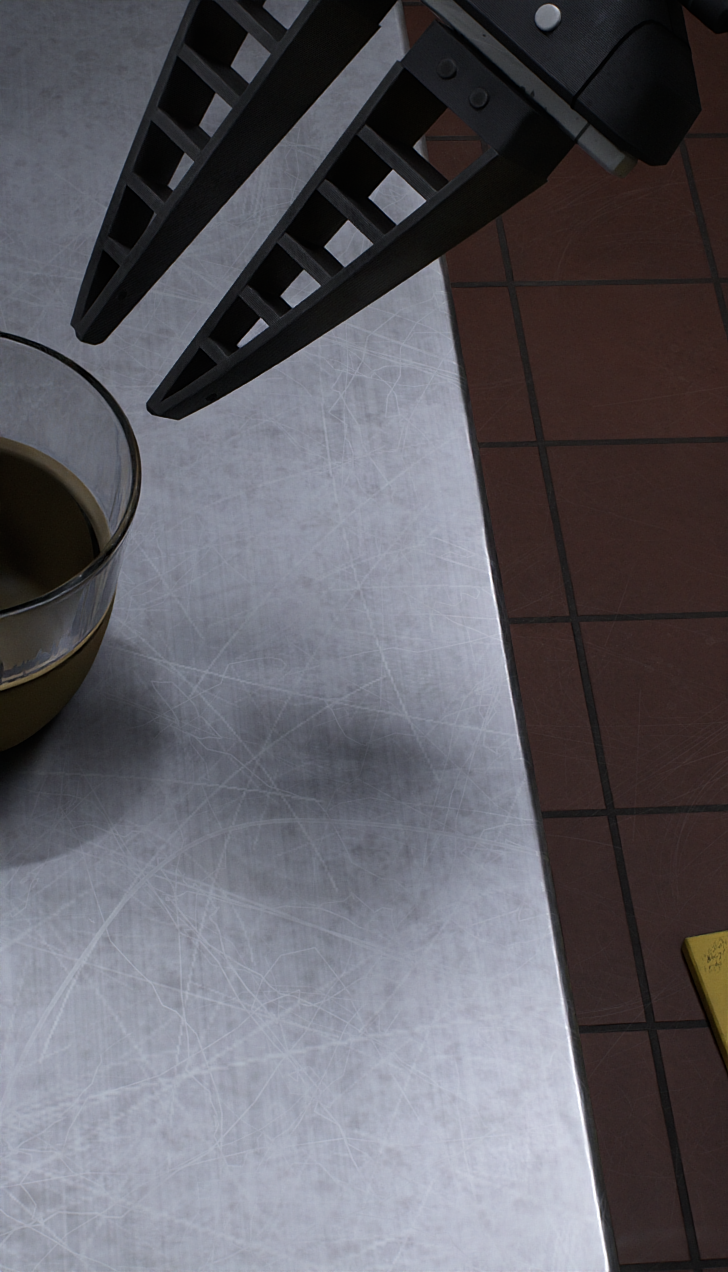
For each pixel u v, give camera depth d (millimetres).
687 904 1737
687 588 1888
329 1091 650
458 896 684
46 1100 643
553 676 1835
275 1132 642
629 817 1773
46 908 673
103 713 709
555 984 672
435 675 724
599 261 2068
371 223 632
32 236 807
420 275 810
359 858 689
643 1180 1622
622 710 1823
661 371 2006
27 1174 631
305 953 671
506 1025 664
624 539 1910
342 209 635
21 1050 650
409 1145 643
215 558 741
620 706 1825
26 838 685
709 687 1840
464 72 620
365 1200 634
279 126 663
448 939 677
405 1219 632
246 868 684
